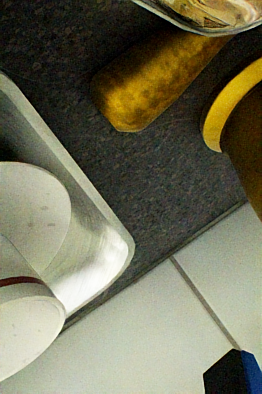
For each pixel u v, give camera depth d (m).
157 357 0.505
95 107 0.342
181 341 0.504
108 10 0.292
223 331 0.498
